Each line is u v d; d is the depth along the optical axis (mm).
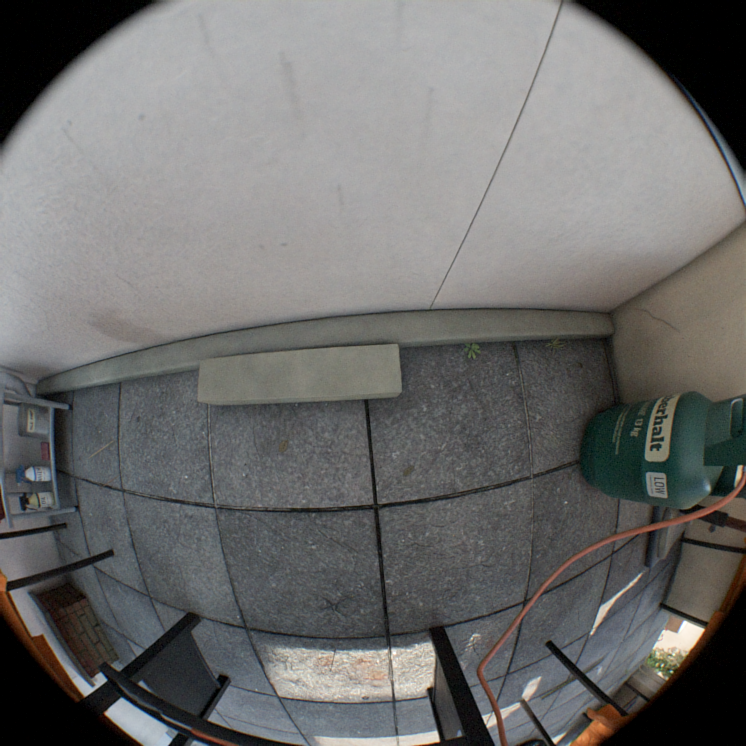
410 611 530
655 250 274
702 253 182
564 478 598
